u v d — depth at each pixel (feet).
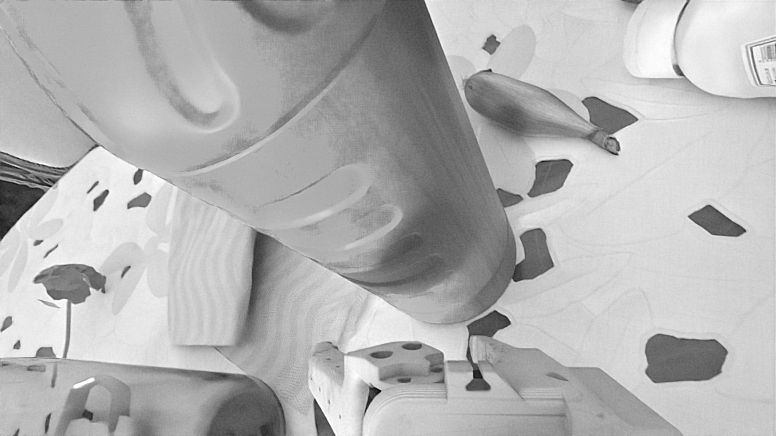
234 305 0.809
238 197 0.261
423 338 0.686
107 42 0.175
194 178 0.241
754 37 0.488
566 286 0.618
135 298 1.112
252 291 0.903
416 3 0.253
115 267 1.228
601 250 0.617
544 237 0.669
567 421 0.234
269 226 0.315
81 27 0.173
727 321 0.513
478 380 0.258
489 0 0.977
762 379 0.475
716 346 0.509
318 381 0.422
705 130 0.624
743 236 0.543
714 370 0.500
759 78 0.539
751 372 0.482
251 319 0.873
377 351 0.317
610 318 0.573
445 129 0.316
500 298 0.656
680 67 0.602
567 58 0.799
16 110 2.854
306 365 0.760
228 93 0.189
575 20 0.831
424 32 0.265
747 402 0.473
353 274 0.422
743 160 0.582
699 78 0.594
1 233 5.365
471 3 1.003
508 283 0.640
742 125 0.603
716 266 0.543
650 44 0.609
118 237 1.297
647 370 0.531
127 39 0.172
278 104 0.200
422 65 0.265
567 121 0.678
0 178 2.978
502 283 0.611
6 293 1.492
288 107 0.203
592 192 0.662
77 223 1.474
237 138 0.207
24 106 2.867
